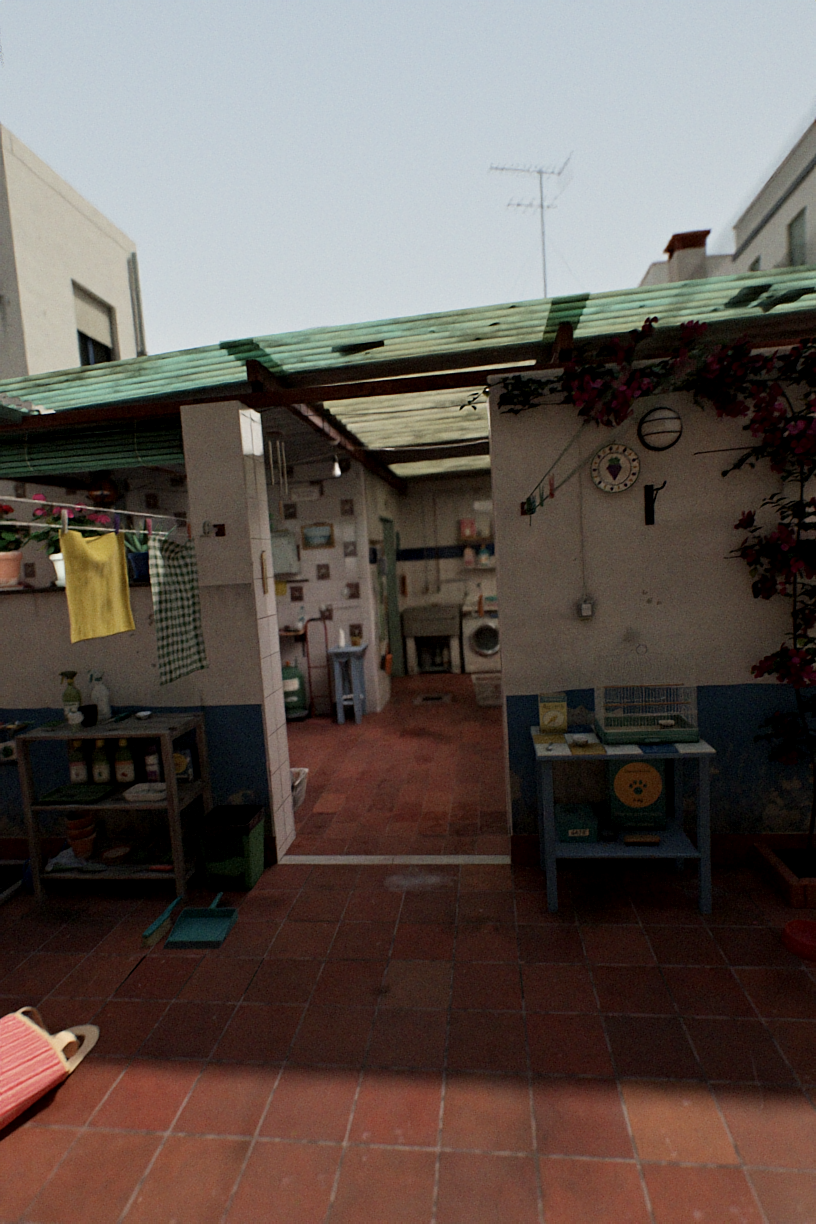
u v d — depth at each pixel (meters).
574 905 2.666
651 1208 1.431
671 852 2.552
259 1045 1.993
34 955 2.550
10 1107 1.711
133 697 3.211
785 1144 1.561
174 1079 1.880
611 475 2.809
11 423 3.254
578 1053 1.882
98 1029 2.109
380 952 2.428
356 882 2.972
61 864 2.989
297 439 5.014
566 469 2.835
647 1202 1.445
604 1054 1.873
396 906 2.743
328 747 5.189
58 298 7.055
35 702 3.283
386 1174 1.548
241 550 3.061
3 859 3.399
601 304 2.727
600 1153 1.568
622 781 2.749
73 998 2.274
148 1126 1.725
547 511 2.864
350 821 3.676
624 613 2.869
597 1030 1.967
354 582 6.180
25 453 3.280
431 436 5.413
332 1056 1.930
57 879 3.187
